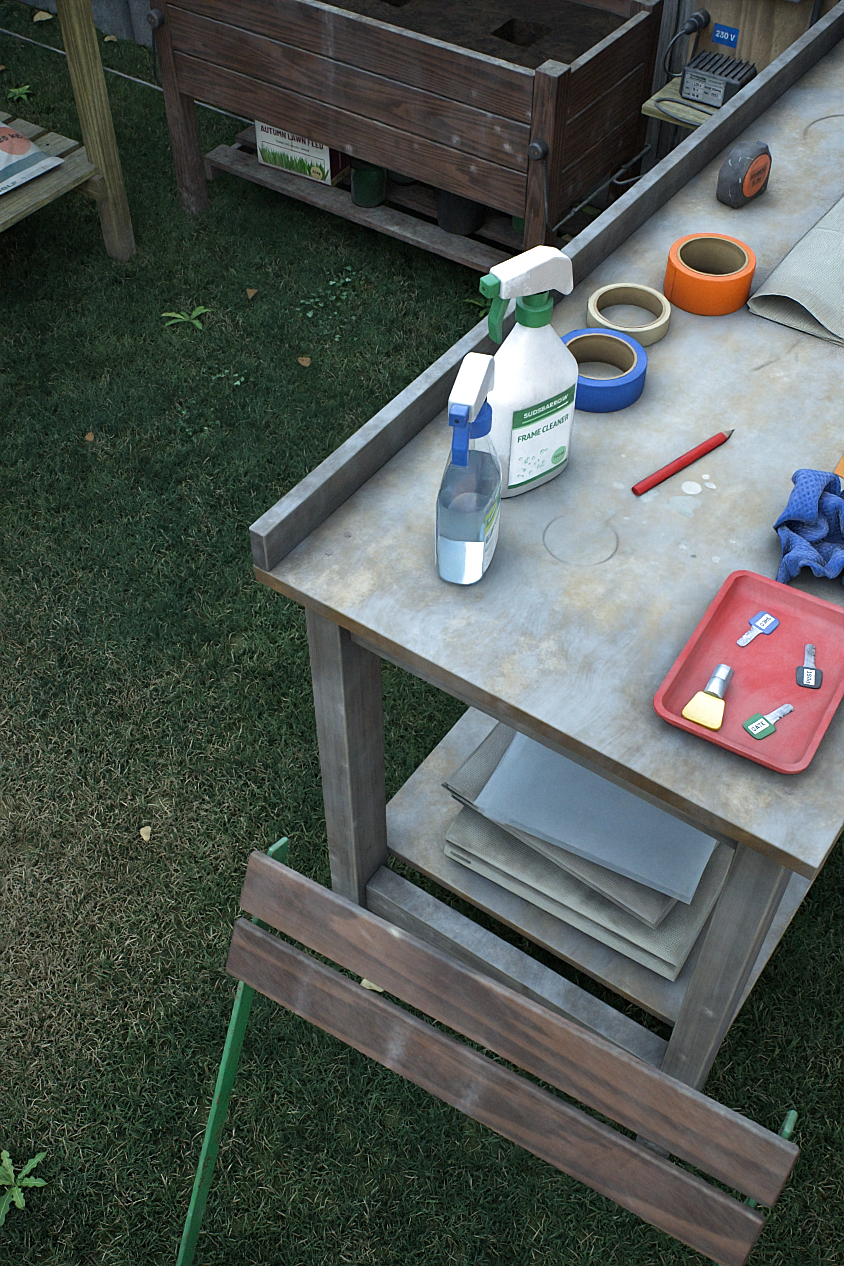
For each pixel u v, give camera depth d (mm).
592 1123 864
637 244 1609
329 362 2736
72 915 1881
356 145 2673
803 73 1895
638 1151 852
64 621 2257
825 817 1061
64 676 2180
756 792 1076
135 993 1819
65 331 2799
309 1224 1608
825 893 1904
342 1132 1690
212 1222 1616
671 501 1305
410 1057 919
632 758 1099
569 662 1168
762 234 1624
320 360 2738
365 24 2469
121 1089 1730
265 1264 1582
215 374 2720
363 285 2930
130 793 2029
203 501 2446
